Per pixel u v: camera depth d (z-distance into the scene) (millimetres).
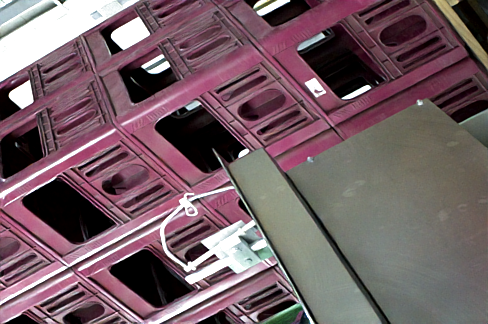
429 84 2184
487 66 2162
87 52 2641
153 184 2310
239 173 1373
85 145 2211
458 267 1040
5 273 2599
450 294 1019
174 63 2261
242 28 2192
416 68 2154
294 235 1195
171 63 2282
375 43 2103
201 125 2594
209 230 2412
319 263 1129
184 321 2597
